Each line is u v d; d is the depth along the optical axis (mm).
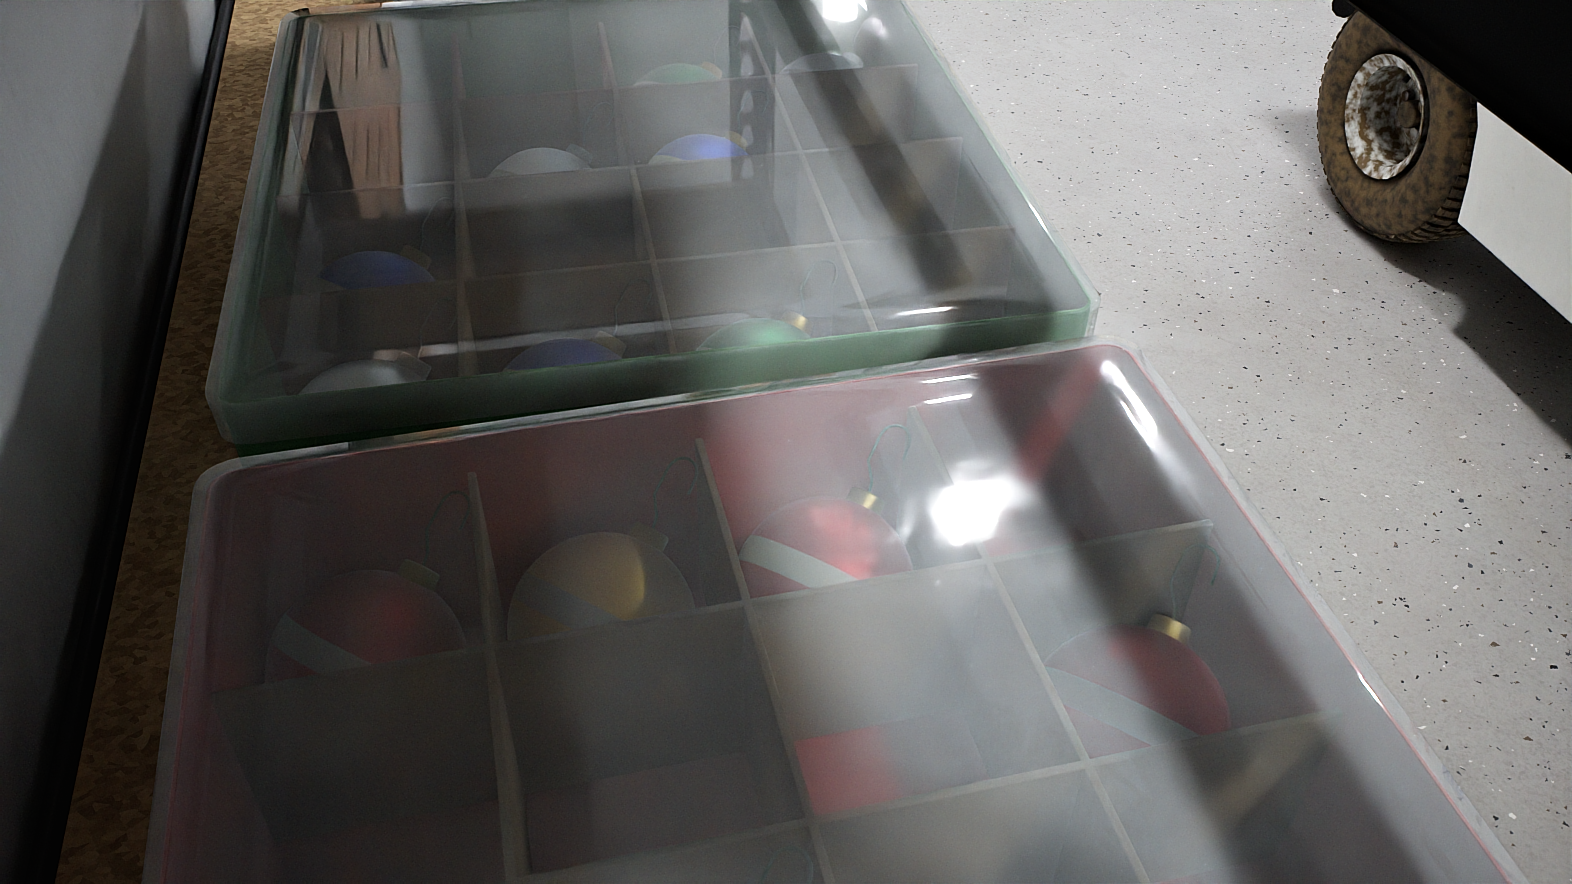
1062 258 542
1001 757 445
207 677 394
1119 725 407
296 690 393
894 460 511
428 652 433
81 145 628
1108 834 363
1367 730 381
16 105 552
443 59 738
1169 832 411
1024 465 530
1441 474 1965
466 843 440
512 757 415
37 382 532
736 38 763
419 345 565
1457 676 1680
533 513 484
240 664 436
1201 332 2223
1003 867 400
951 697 477
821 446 496
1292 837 430
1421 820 362
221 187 758
